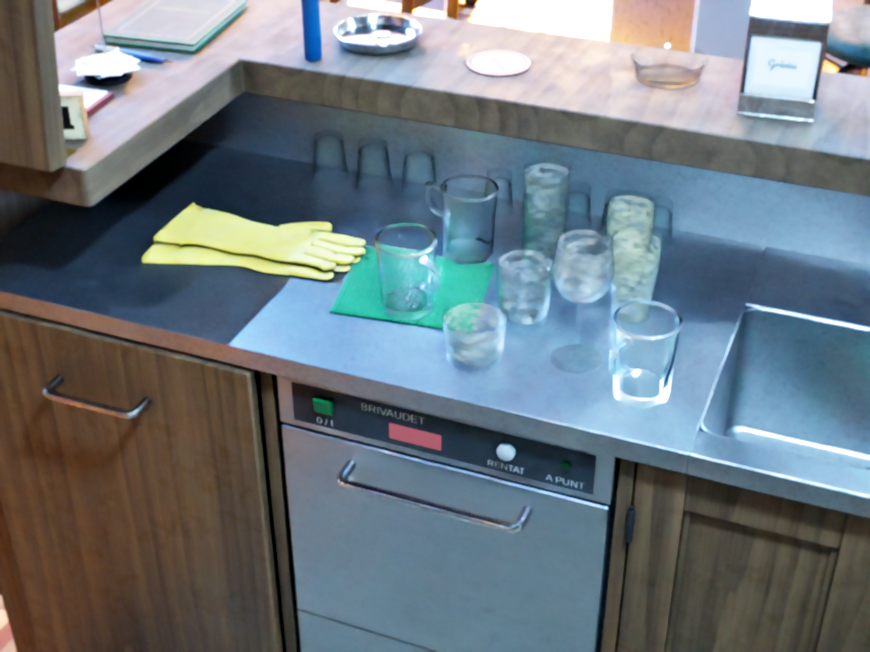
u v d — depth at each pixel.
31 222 1.881
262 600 1.848
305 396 1.626
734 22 3.707
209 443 1.715
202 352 1.638
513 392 1.529
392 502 1.665
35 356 1.756
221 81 1.844
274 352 1.600
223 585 1.864
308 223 1.839
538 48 1.913
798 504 1.426
